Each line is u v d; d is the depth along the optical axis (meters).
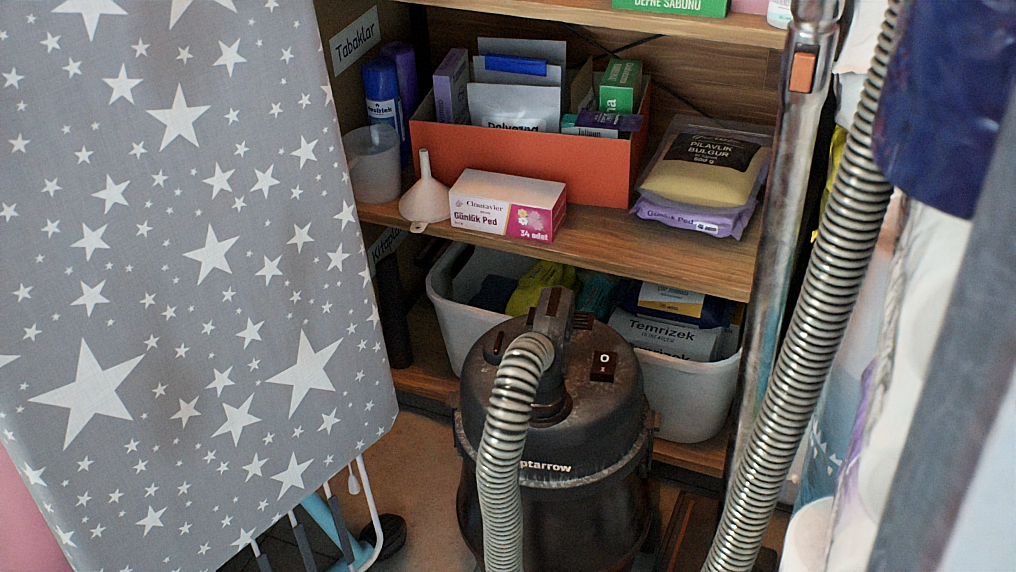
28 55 0.671
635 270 1.184
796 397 0.733
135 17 0.722
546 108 1.263
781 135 0.829
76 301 0.762
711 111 1.404
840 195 0.637
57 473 0.802
